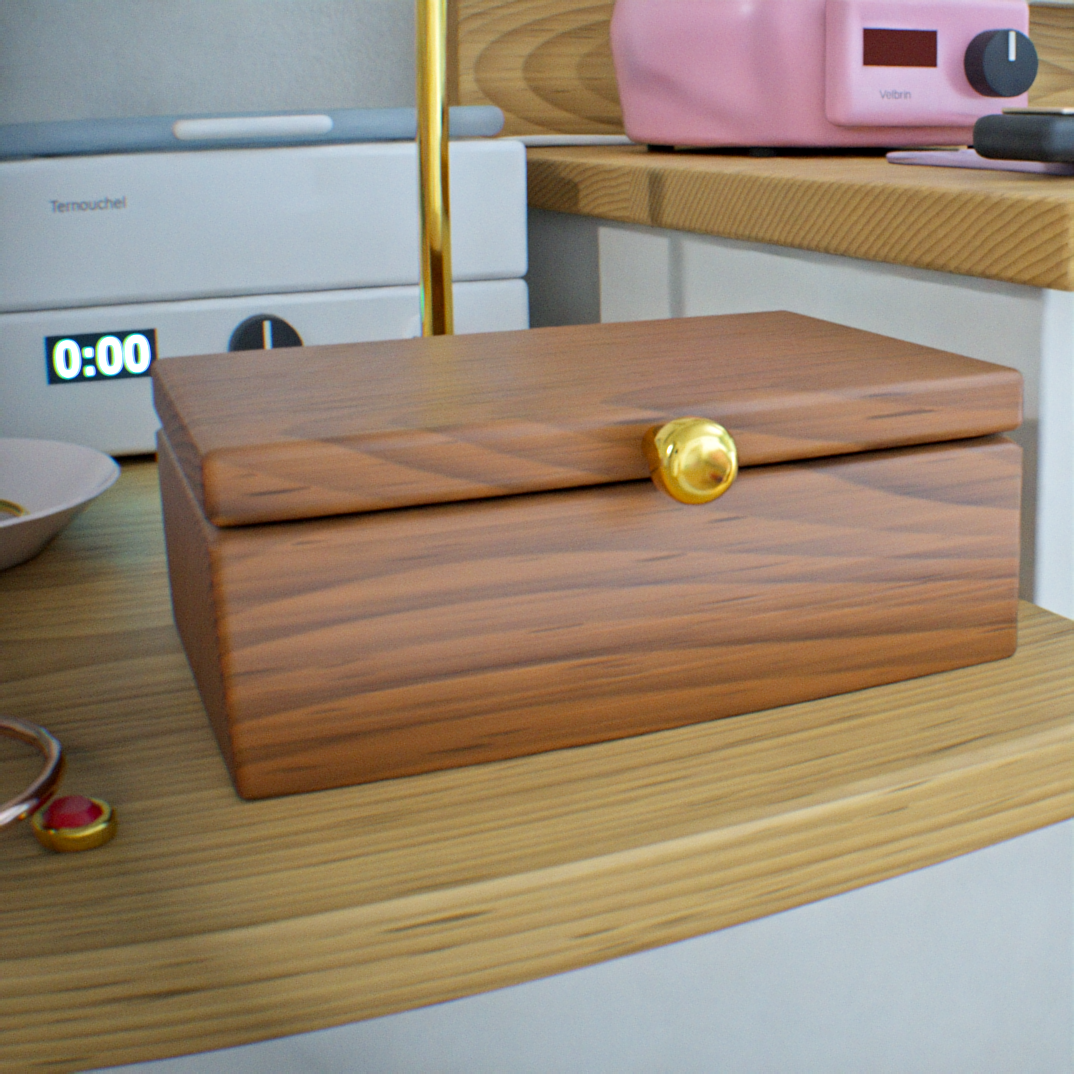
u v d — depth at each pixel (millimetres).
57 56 637
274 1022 214
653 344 359
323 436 257
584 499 282
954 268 388
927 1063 307
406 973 226
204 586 260
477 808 259
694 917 255
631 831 253
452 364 330
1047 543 385
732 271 505
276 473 251
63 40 638
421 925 227
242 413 275
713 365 331
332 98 715
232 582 249
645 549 289
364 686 264
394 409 281
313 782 261
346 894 226
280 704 256
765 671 306
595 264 598
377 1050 237
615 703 290
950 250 388
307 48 704
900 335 427
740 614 301
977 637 332
